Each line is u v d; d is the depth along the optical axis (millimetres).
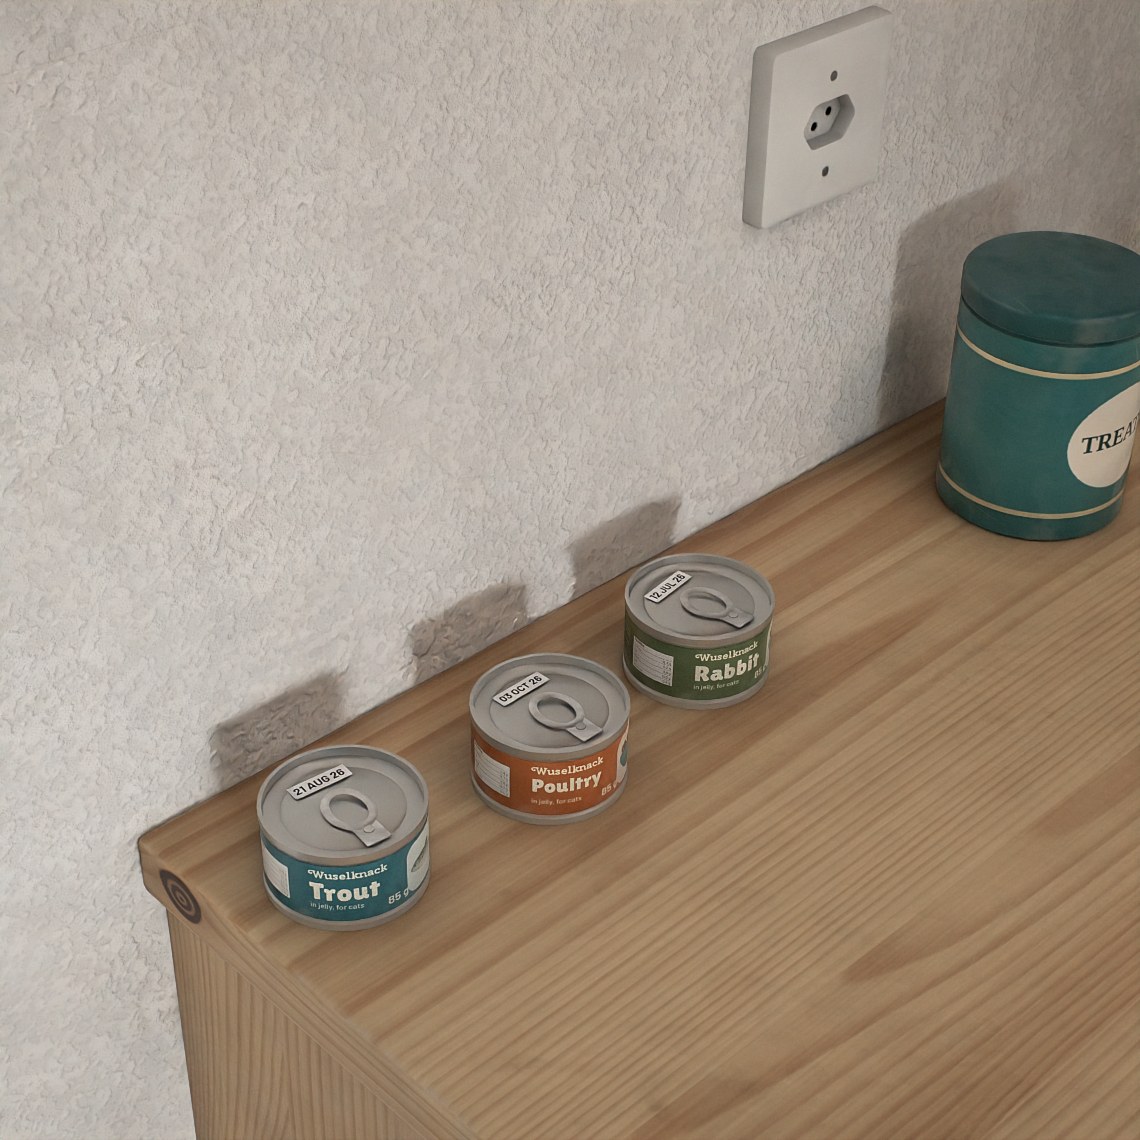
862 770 884
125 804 832
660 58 865
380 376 830
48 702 780
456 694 922
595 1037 759
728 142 920
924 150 1031
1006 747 898
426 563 899
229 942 814
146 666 808
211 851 836
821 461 1087
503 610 951
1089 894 824
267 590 837
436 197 809
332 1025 773
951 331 1123
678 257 930
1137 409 1010
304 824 799
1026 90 1072
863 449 1097
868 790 873
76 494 747
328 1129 840
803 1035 761
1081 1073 748
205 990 879
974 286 985
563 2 812
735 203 942
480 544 919
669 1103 734
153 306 735
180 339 750
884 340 1080
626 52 849
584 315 902
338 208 776
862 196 1010
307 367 800
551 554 958
